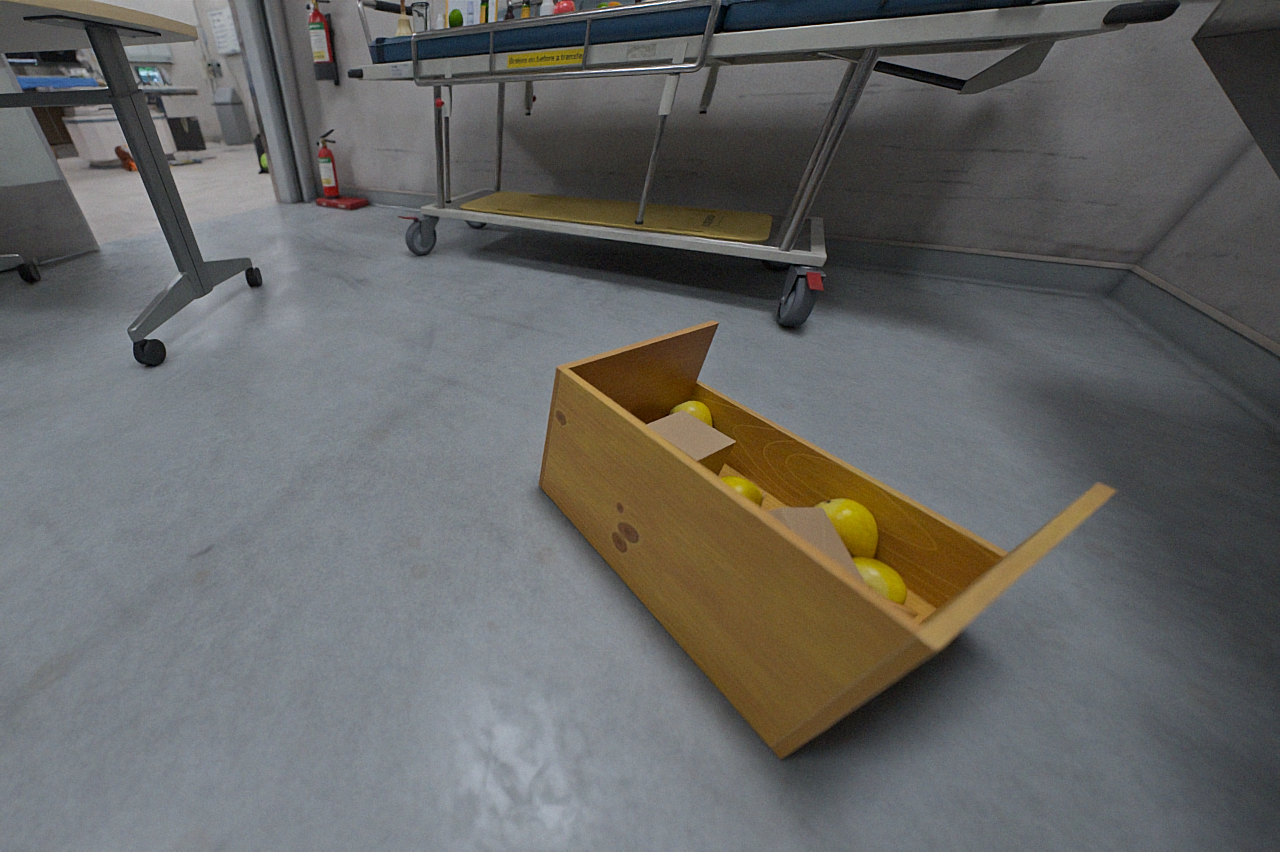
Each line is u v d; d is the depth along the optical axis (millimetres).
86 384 1109
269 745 474
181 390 1072
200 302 1551
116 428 952
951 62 1308
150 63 7267
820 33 953
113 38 1000
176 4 7300
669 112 1153
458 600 604
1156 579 601
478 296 1524
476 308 1438
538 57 1286
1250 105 614
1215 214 1126
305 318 1410
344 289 1617
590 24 1162
